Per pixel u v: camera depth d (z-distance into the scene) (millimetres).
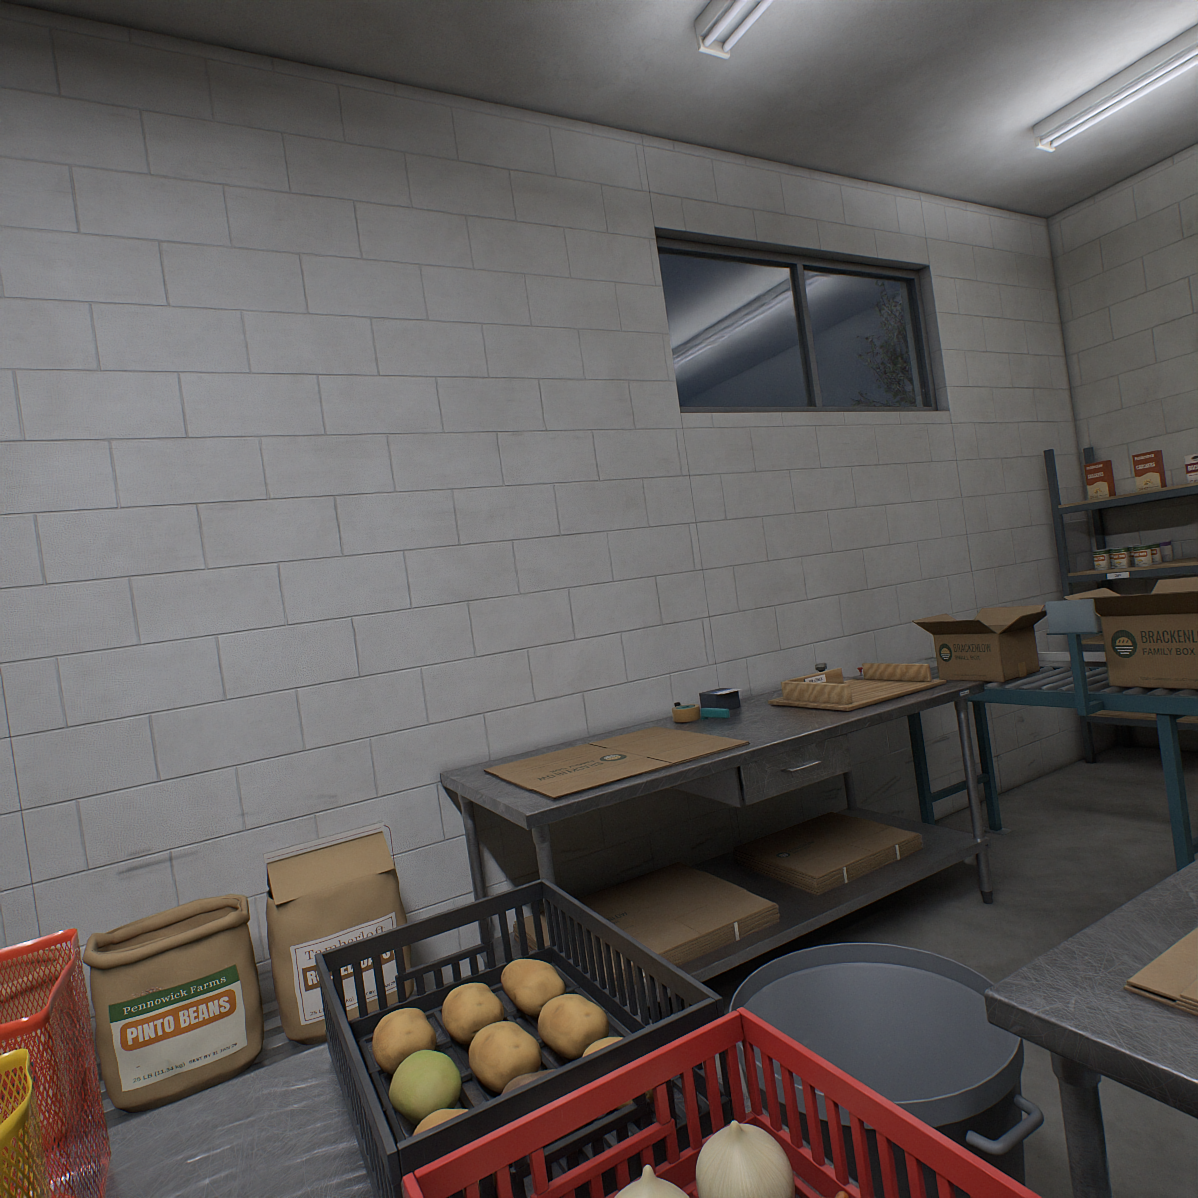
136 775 2183
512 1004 940
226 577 2328
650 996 783
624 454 3057
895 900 3011
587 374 2996
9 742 2046
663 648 3092
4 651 2053
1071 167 4033
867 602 3683
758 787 2323
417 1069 734
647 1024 803
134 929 1968
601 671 2945
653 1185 527
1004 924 2703
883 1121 515
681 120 3145
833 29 2731
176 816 2225
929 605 3903
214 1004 1868
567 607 2891
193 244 2339
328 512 2486
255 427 2394
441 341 2711
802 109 3186
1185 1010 806
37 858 2060
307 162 2521
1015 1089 1184
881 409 3920
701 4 2523
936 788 3844
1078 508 4267
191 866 2236
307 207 2513
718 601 3243
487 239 2822
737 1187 541
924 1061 1510
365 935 2055
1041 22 2848
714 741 2434
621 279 3102
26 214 2136
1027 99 3342
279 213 2468
